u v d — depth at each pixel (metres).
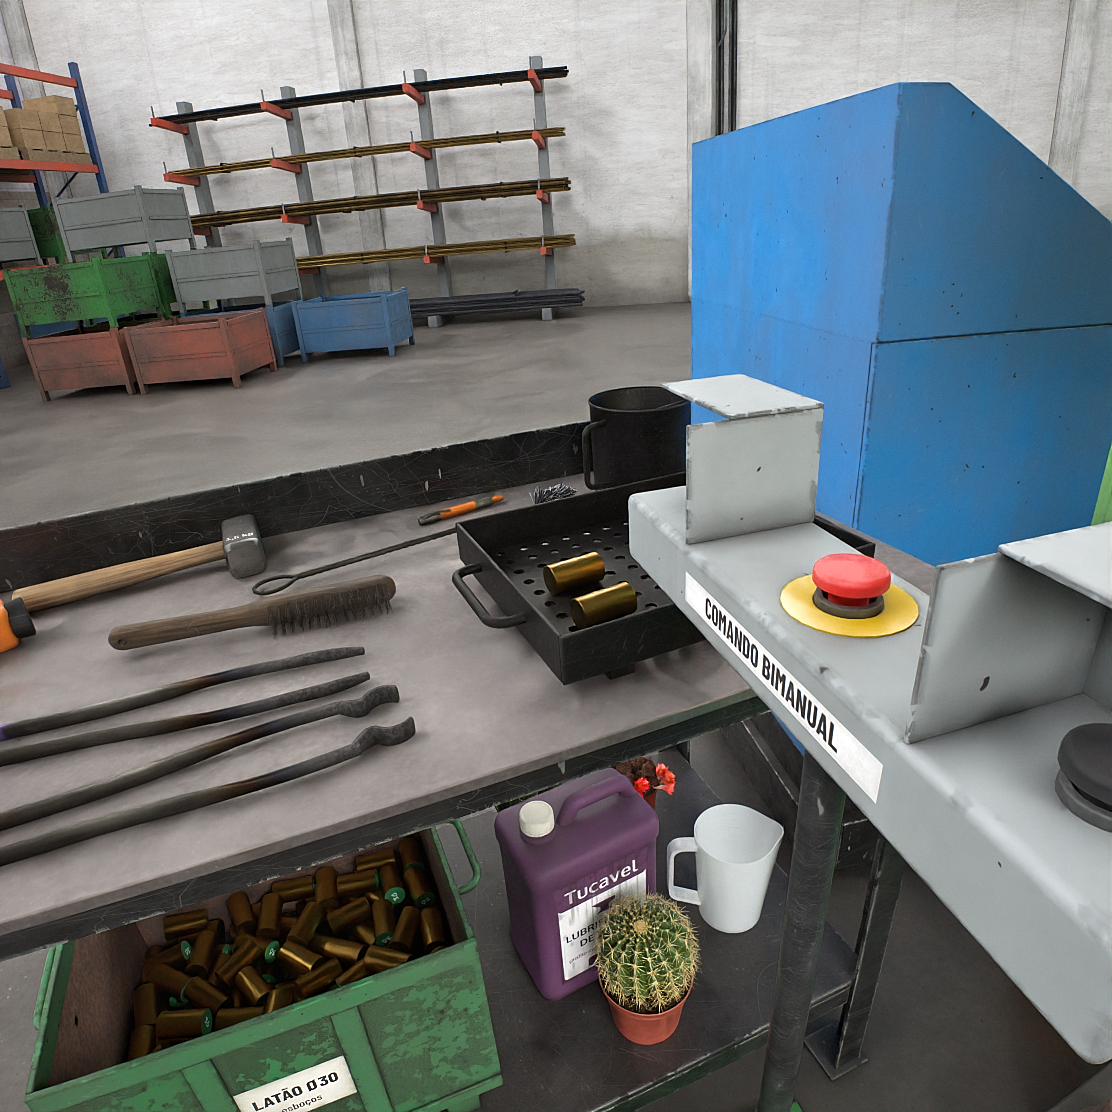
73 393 7.061
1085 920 0.210
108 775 0.536
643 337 7.365
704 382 0.533
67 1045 0.673
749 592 0.410
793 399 0.470
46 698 0.638
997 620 0.270
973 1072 0.998
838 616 0.377
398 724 0.546
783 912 1.044
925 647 0.266
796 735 0.369
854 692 0.320
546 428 1.049
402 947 0.911
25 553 0.850
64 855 0.464
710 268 1.462
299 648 0.690
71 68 8.780
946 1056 1.024
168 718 0.577
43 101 8.545
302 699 0.604
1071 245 0.936
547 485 1.062
